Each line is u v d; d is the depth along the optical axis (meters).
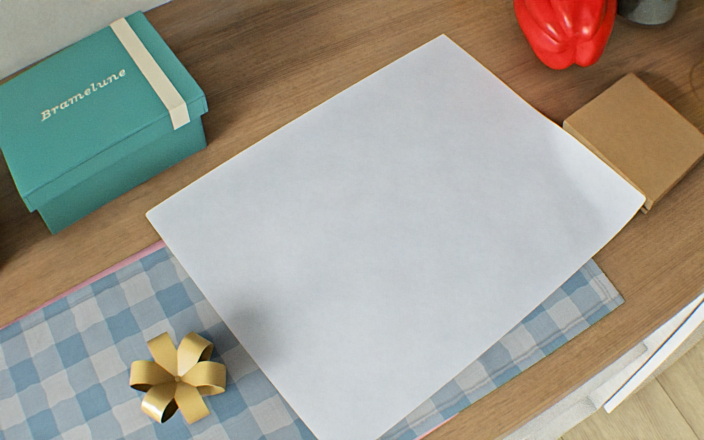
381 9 0.587
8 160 0.429
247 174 0.495
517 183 0.493
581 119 0.507
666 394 1.333
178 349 0.402
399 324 0.437
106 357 0.421
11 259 0.457
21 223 0.472
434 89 0.539
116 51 0.479
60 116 0.448
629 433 1.292
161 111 0.449
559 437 1.213
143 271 0.453
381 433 0.400
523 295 0.448
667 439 1.282
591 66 0.559
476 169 0.499
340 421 0.404
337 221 0.475
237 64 0.551
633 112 0.513
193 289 0.447
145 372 0.391
